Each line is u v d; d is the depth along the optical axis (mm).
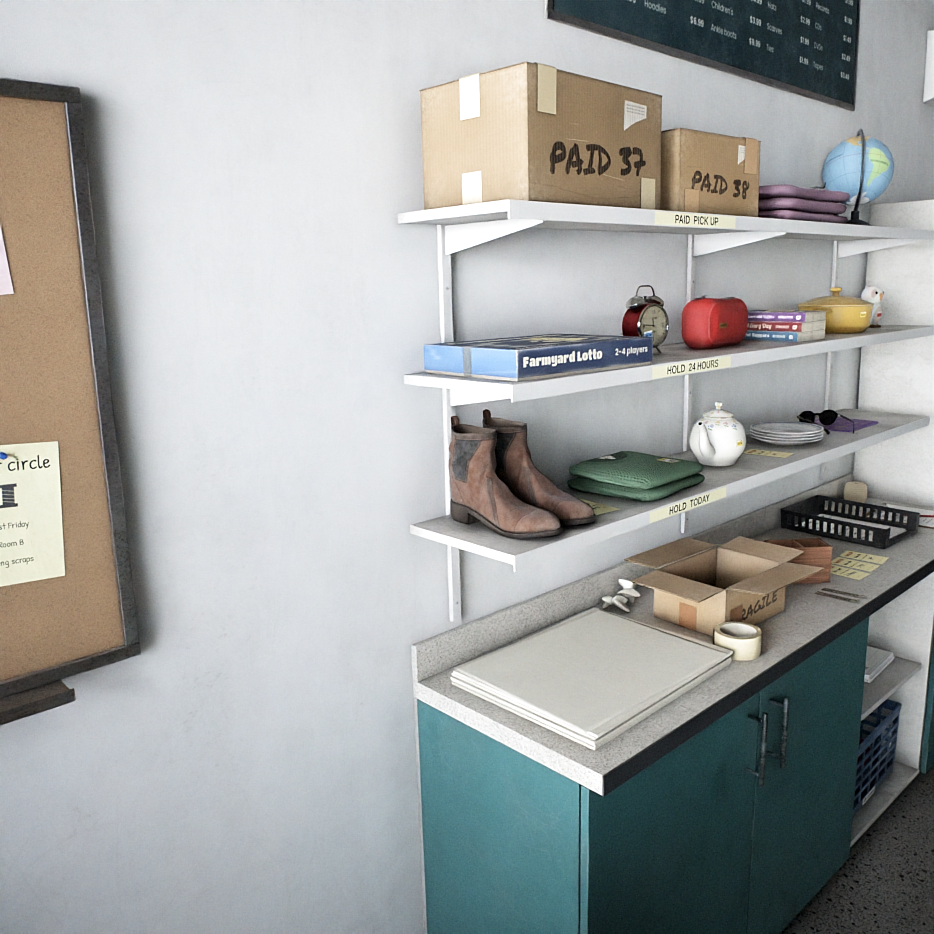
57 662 1247
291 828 1601
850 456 3140
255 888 1562
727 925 1877
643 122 1595
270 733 1541
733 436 2097
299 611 1550
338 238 1502
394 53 1531
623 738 1514
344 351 1543
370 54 1497
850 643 2146
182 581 1384
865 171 2424
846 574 2310
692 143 1730
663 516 1777
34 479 1191
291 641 1546
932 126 3281
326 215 1480
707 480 1987
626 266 2074
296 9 1388
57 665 1244
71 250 1186
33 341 1168
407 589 1723
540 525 1554
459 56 1634
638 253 2100
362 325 1562
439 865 1798
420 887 1864
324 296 1499
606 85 1504
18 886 1264
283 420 1475
